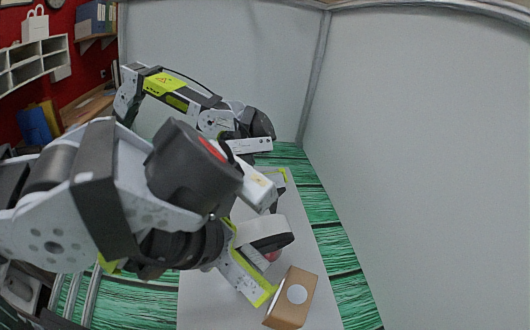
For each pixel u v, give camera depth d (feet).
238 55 2.365
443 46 0.675
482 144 0.550
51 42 1.720
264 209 0.529
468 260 0.570
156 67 1.182
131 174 0.305
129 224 0.256
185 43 2.132
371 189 1.580
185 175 0.318
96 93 4.563
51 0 1.211
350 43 1.720
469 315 0.417
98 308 0.914
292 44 2.334
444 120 0.811
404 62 1.065
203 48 2.226
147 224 0.279
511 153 0.359
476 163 0.598
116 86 4.750
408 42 0.966
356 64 1.686
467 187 0.659
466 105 0.627
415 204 1.071
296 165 2.842
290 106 2.964
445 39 0.638
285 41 2.299
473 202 0.609
